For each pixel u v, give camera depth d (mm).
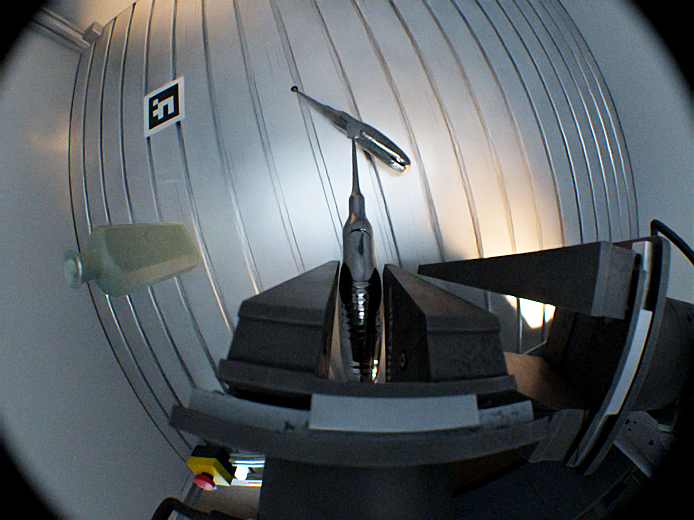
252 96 282
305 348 62
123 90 269
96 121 266
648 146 211
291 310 68
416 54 267
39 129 182
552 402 57
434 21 258
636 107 201
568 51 252
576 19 219
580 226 306
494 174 291
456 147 292
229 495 1298
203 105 274
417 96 277
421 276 308
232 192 303
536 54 259
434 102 278
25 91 117
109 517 111
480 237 303
